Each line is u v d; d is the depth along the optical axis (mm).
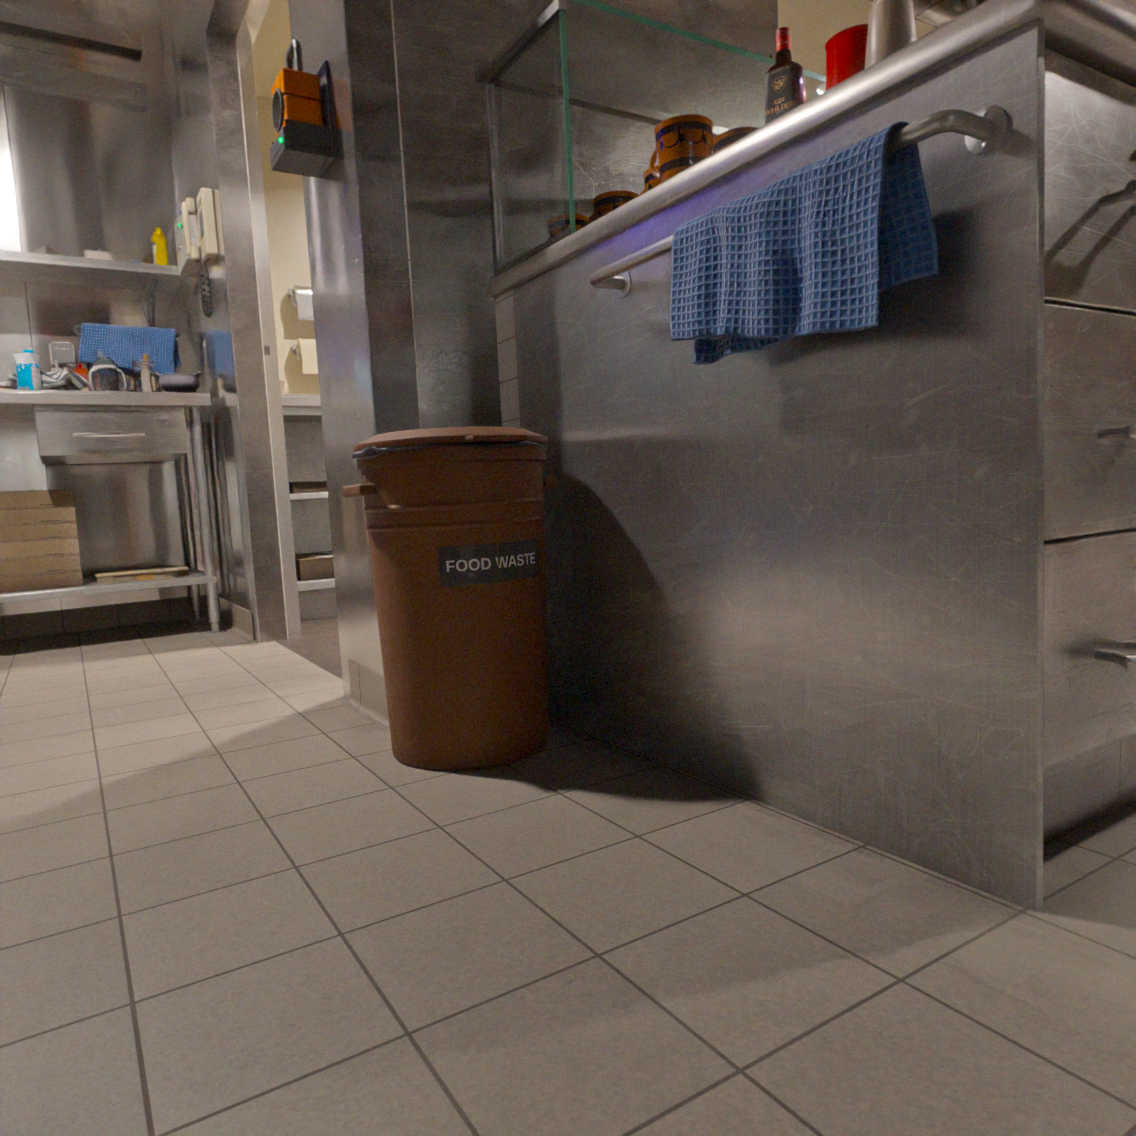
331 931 883
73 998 784
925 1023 684
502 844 1081
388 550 1369
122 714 1908
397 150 1605
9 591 2842
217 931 896
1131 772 1102
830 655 1044
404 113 1924
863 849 1010
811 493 1046
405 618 1369
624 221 1305
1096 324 855
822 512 1033
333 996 765
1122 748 1085
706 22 2201
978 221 828
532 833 1111
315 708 1867
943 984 734
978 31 801
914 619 935
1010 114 792
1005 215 805
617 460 1400
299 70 1631
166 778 1426
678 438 1258
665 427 1282
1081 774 1031
